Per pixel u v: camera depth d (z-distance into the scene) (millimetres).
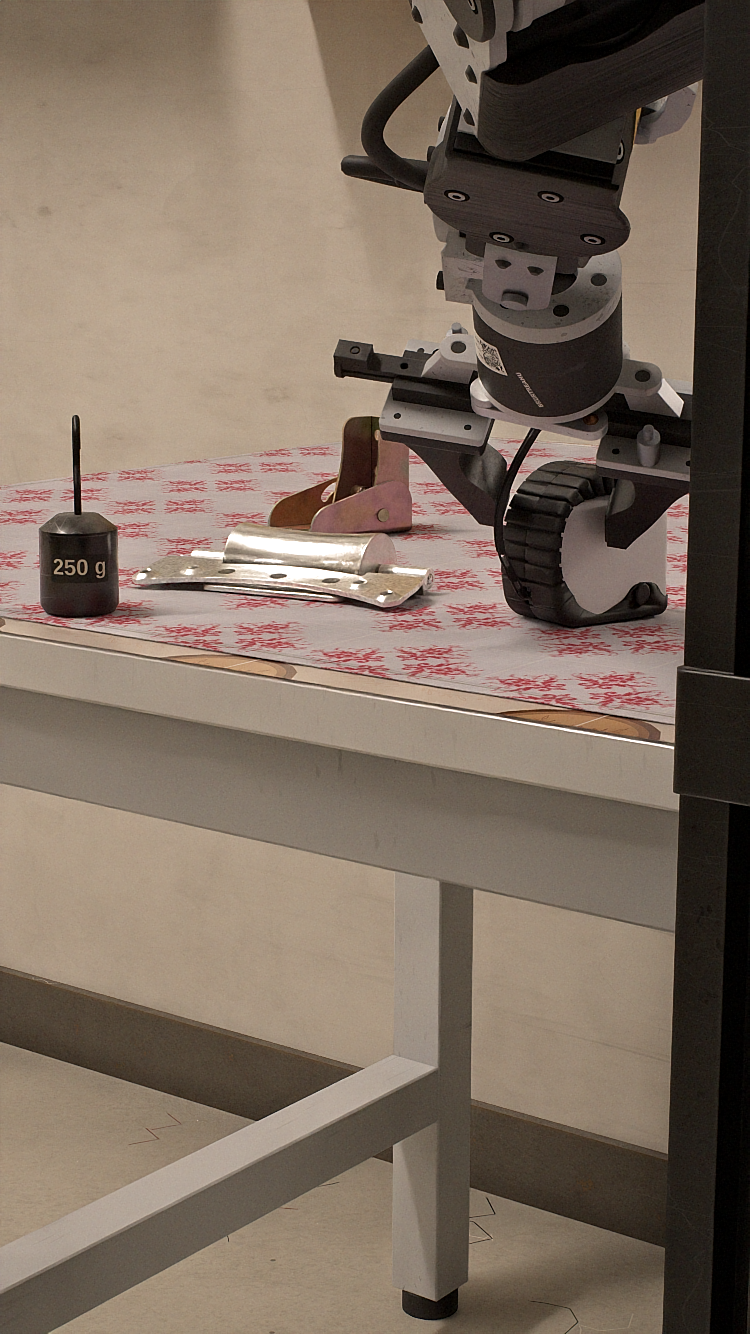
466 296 830
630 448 875
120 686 901
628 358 875
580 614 944
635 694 819
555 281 835
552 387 839
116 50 2139
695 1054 451
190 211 2117
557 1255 1955
